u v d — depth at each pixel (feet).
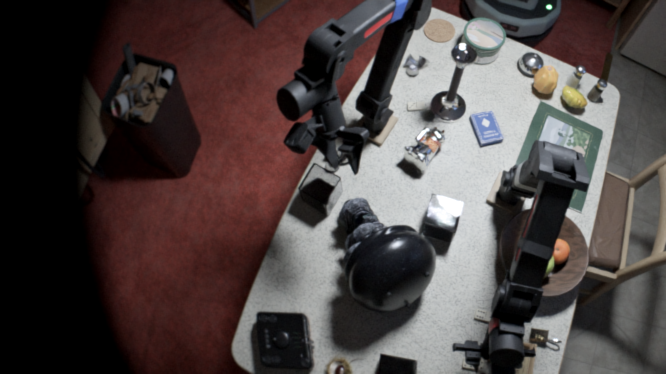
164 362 3.337
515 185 3.153
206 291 4.146
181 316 3.795
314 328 2.690
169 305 3.760
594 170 4.224
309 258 2.915
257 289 2.626
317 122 2.299
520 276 2.423
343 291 2.912
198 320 3.909
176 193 4.463
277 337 2.376
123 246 3.664
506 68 4.419
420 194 3.503
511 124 4.130
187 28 5.523
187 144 4.434
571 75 4.487
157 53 5.068
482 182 3.756
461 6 7.923
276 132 5.555
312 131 2.198
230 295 4.297
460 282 3.291
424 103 3.867
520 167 3.094
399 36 2.828
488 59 4.279
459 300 3.221
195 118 5.040
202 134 5.005
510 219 3.464
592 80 4.761
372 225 2.851
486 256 3.467
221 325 4.052
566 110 4.439
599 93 4.487
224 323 4.086
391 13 2.438
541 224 2.389
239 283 4.429
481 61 4.271
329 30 2.104
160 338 3.465
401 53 2.980
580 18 8.909
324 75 2.146
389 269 2.542
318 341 2.657
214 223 4.596
